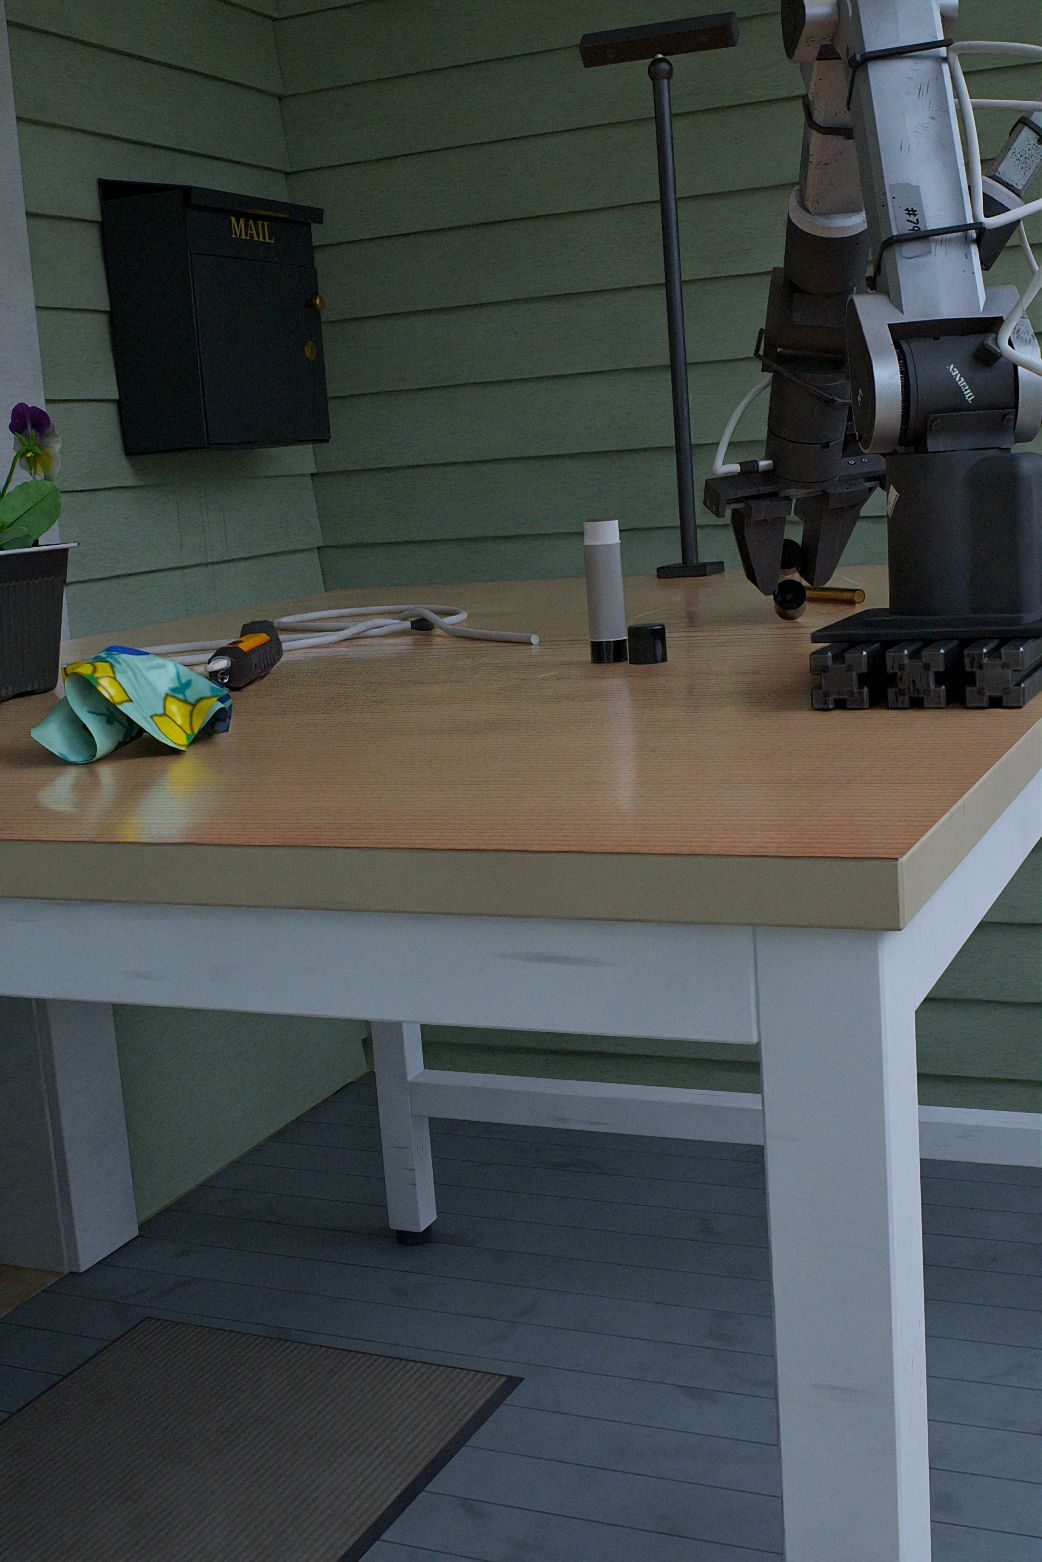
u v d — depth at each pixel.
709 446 2.664
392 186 2.787
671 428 2.672
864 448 1.011
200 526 2.635
